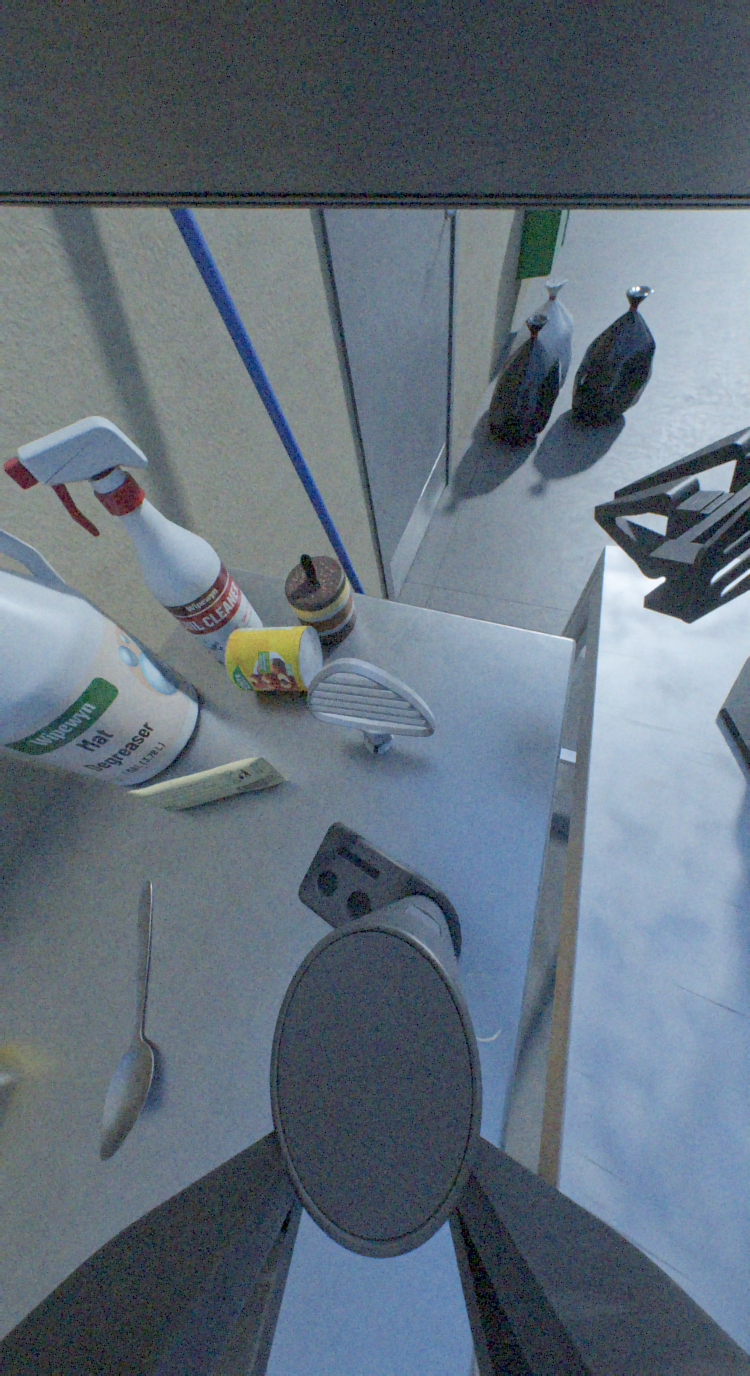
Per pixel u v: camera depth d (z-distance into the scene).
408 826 0.338
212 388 0.528
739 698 0.363
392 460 1.221
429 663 0.421
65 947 0.344
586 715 0.418
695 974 0.279
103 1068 0.292
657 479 0.231
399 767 0.367
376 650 0.445
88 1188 0.260
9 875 0.391
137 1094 0.277
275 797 0.377
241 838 0.363
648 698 0.389
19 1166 0.273
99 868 0.375
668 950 0.289
